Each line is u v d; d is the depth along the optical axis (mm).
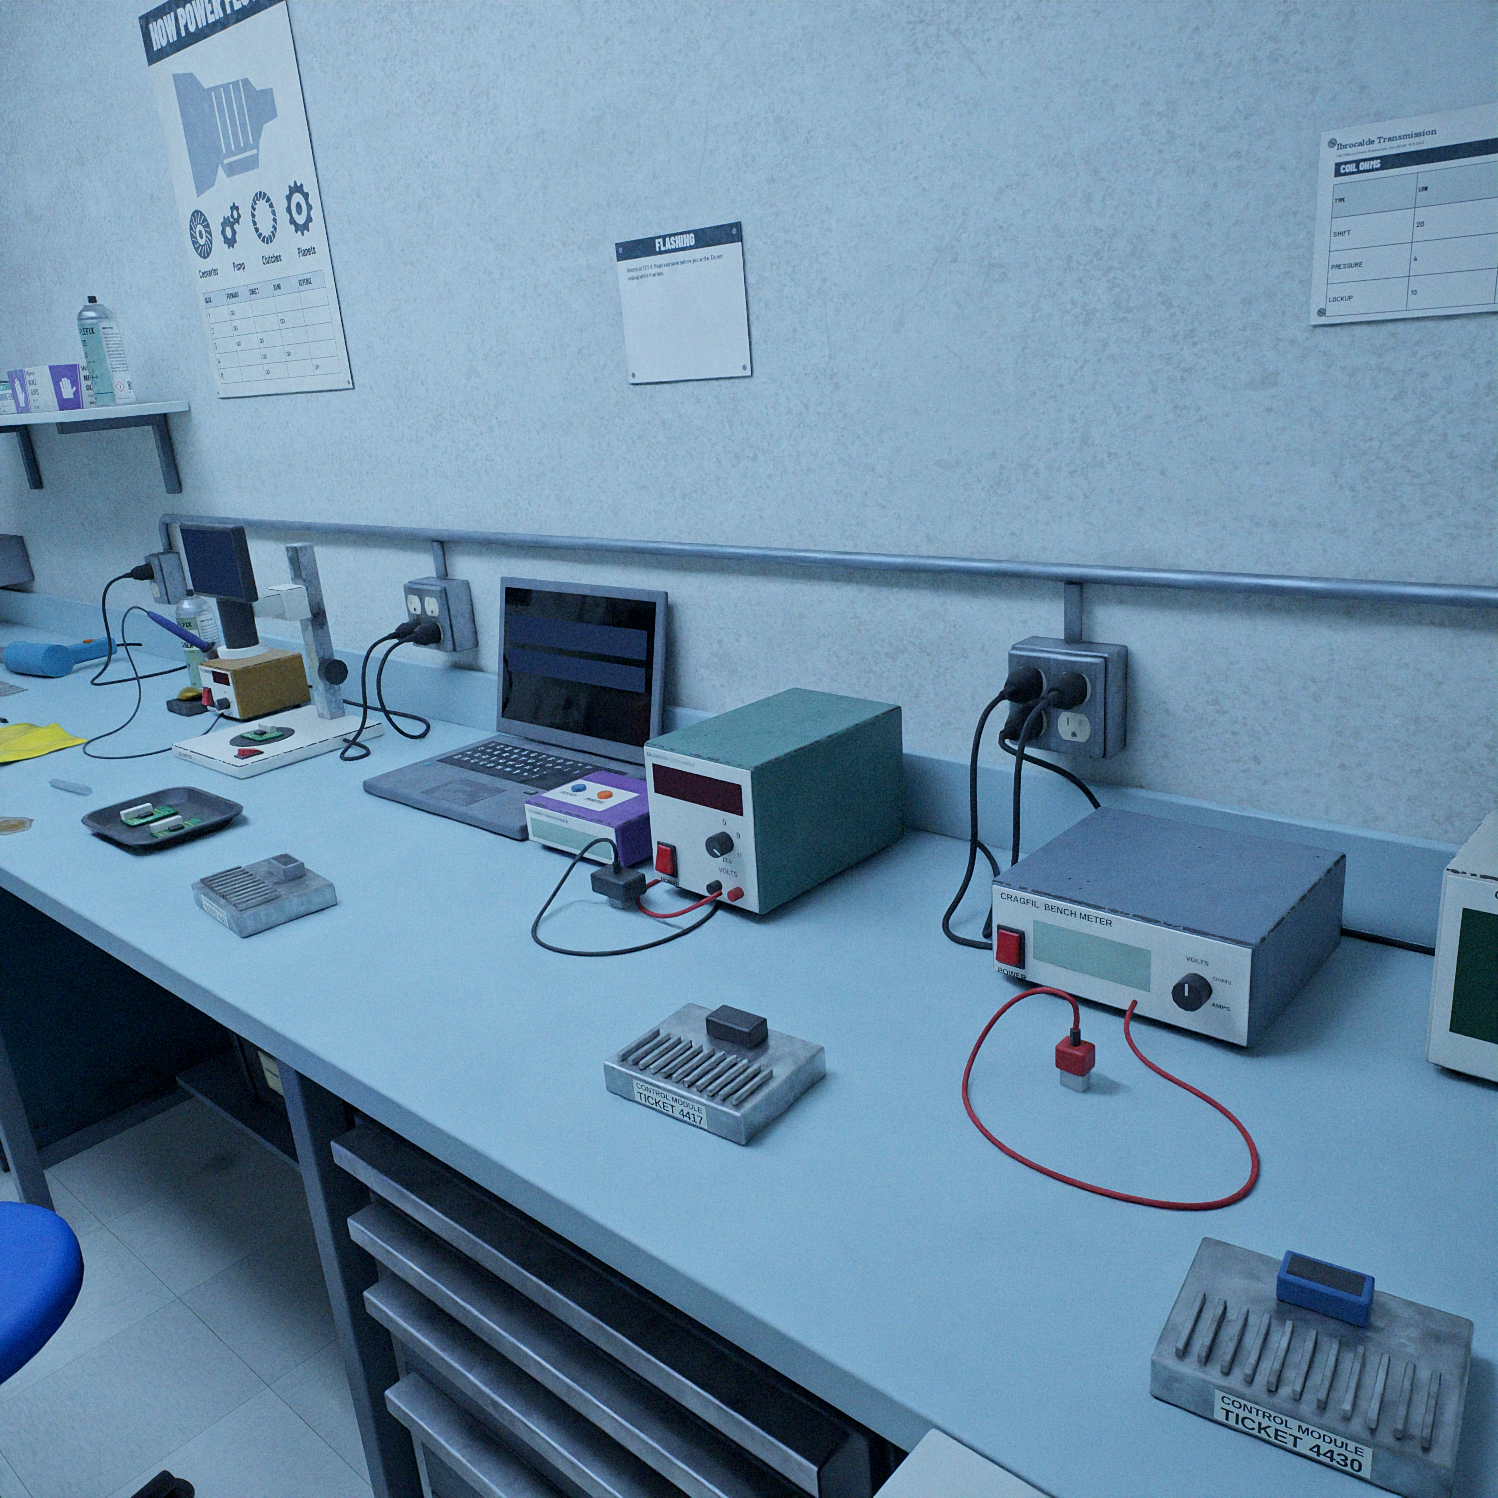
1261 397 1037
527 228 1565
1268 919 920
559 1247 983
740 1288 735
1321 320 987
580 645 1676
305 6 1735
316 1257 2136
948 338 1215
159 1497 1620
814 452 1364
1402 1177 781
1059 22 1060
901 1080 926
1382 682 1037
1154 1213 767
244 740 1884
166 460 2380
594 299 1522
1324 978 1016
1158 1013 952
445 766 1690
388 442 1903
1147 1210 770
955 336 1209
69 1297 1318
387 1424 1329
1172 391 1084
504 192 1575
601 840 1244
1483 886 817
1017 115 1107
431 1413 1211
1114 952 962
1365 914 1080
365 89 1700
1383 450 987
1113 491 1146
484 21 1513
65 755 1974
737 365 1397
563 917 1246
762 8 1249
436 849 1453
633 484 1569
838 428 1333
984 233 1159
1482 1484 577
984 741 1322
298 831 1550
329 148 1791
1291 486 1041
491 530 1793
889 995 1046
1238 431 1057
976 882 1245
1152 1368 631
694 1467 883
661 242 1420
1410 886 1048
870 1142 857
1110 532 1160
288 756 1819
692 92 1336
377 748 1870
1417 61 900
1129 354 1100
